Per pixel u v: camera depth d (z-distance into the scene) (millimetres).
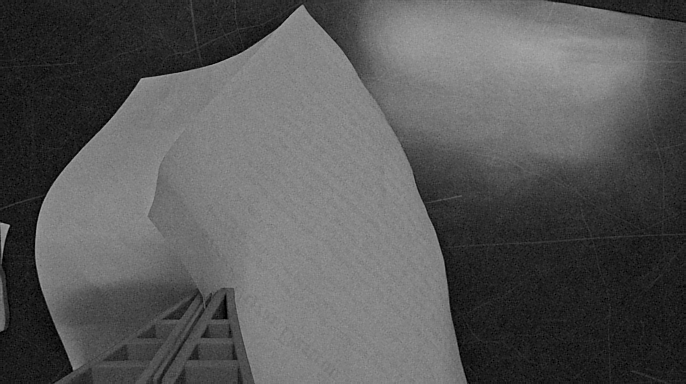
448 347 225
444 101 306
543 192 297
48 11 317
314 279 198
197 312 146
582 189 297
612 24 311
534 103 305
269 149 202
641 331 286
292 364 186
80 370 113
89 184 233
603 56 309
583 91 306
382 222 212
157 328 137
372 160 214
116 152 249
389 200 214
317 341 193
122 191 230
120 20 316
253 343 180
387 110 306
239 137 198
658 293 289
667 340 285
